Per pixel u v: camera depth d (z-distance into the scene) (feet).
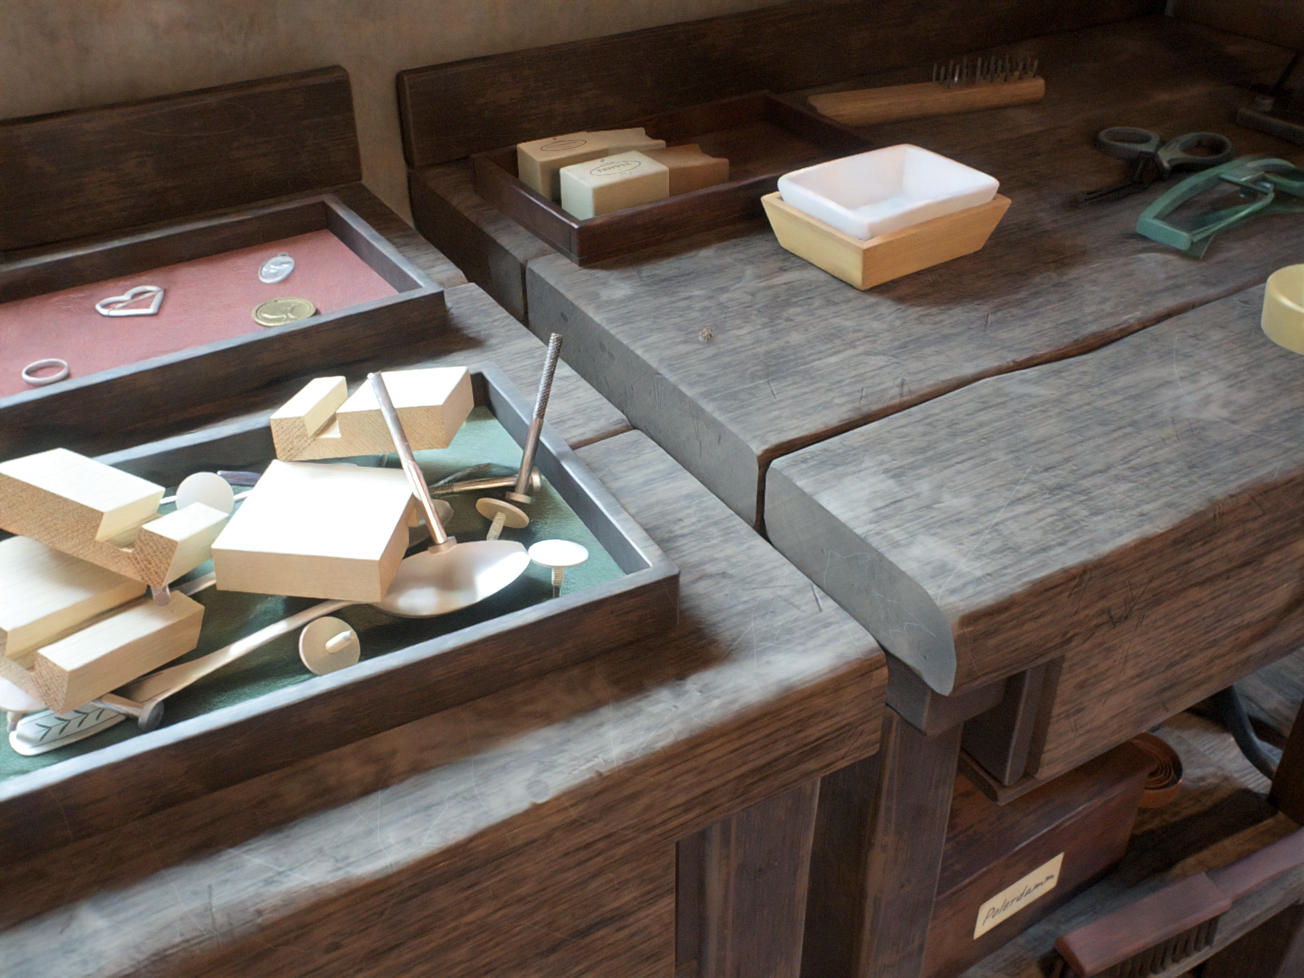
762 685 1.691
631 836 1.637
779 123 3.337
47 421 2.136
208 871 1.452
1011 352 2.413
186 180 2.904
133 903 1.418
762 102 3.364
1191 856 3.661
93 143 2.769
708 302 2.589
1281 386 2.304
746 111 3.350
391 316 2.391
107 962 1.367
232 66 2.933
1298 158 3.197
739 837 1.856
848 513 2.000
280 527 1.710
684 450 2.387
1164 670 2.314
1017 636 1.884
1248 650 2.453
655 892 1.832
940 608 1.851
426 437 1.847
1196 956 3.422
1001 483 2.063
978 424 2.208
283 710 1.529
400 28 3.086
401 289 2.542
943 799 2.384
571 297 2.623
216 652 1.653
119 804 1.486
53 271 2.547
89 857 1.469
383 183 3.253
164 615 1.635
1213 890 3.339
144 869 1.455
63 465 1.743
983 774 2.314
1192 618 2.271
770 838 1.899
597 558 1.854
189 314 2.482
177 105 2.820
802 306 2.572
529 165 2.949
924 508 2.009
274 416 1.853
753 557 1.910
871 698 1.766
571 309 2.631
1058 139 3.323
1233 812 3.791
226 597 1.788
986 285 2.642
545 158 2.907
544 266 2.730
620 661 1.728
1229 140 3.212
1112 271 2.691
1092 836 3.400
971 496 2.034
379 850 1.473
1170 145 3.184
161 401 2.226
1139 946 3.211
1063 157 3.220
